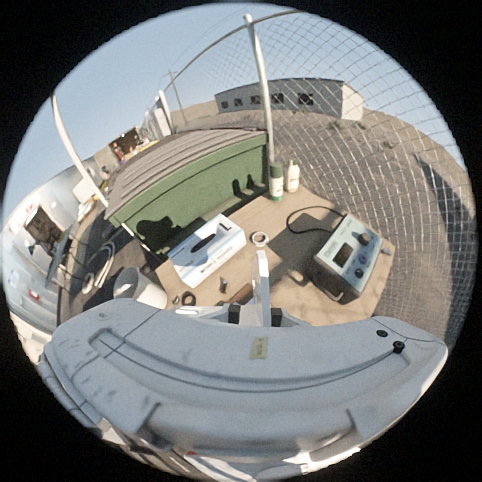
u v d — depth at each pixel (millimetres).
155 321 60
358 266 278
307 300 354
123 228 2122
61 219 2232
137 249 1701
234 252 485
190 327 61
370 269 264
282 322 96
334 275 289
